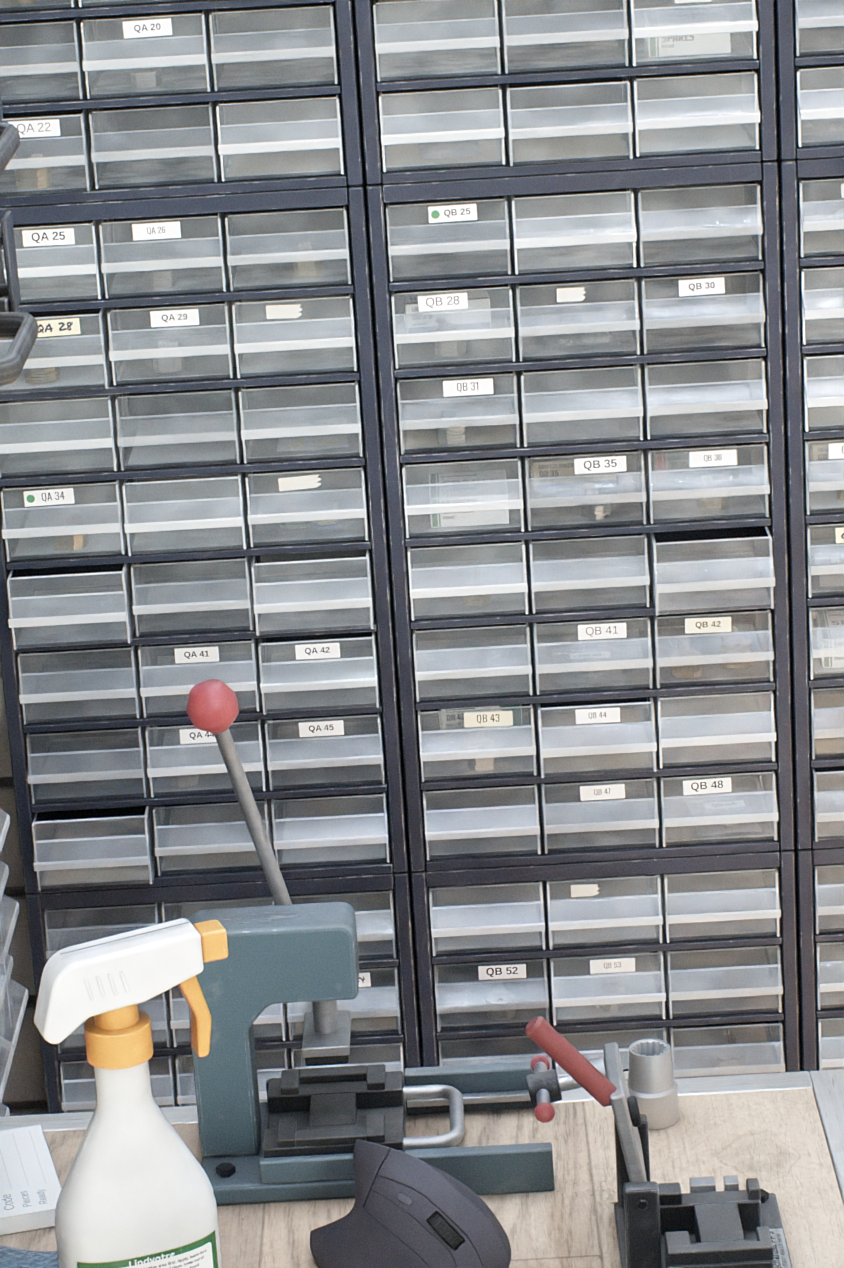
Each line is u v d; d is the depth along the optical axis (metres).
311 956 1.792
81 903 2.597
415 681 2.597
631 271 2.439
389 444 2.479
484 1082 1.888
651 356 2.460
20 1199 1.801
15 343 1.647
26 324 1.687
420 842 2.582
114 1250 1.619
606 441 2.487
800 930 2.609
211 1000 1.800
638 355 2.461
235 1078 1.815
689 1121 1.867
